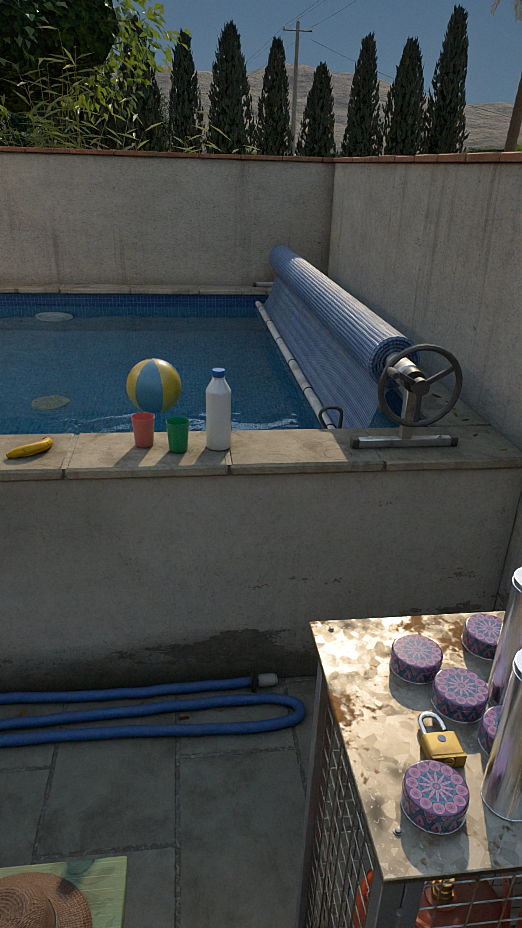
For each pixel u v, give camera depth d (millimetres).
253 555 2119
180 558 2090
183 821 1844
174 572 2111
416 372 1988
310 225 4738
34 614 2117
